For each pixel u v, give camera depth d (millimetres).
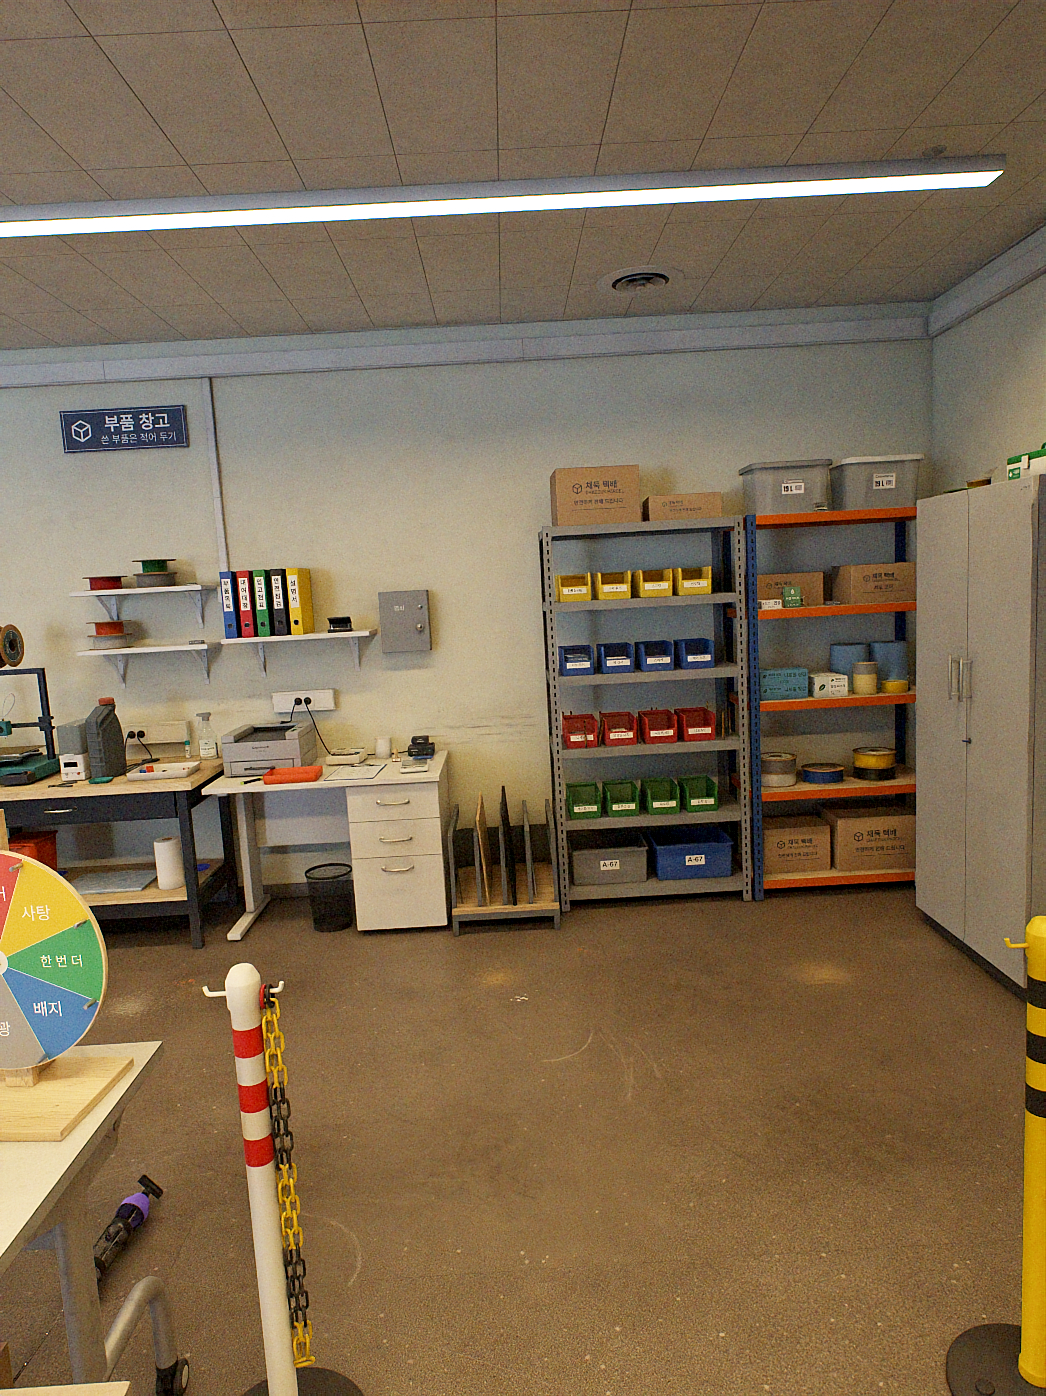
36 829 4529
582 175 2759
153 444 4281
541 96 2302
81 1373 1391
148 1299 1610
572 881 4296
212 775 4100
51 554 4355
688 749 4077
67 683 4437
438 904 3992
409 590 4408
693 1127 2484
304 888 4584
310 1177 2362
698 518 4027
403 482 4340
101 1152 1463
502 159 2628
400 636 4344
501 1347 1801
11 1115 1421
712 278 3779
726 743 4076
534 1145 2444
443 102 2305
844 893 4211
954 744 3407
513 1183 2293
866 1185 2213
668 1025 3059
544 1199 2227
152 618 4403
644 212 3062
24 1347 1869
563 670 4045
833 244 3465
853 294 4110
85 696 4447
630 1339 1803
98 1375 1422
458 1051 2964
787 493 4036
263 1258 1545
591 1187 2261
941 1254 1980
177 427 4273
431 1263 2036
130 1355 1833
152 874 4256
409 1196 2266
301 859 4573
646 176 2767
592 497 3989
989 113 2522
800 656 4483
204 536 4357
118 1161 2478
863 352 4299
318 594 4402
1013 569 2947
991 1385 1628
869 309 4274
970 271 3880
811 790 4111
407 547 4380
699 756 4540
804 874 4212
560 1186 2272
